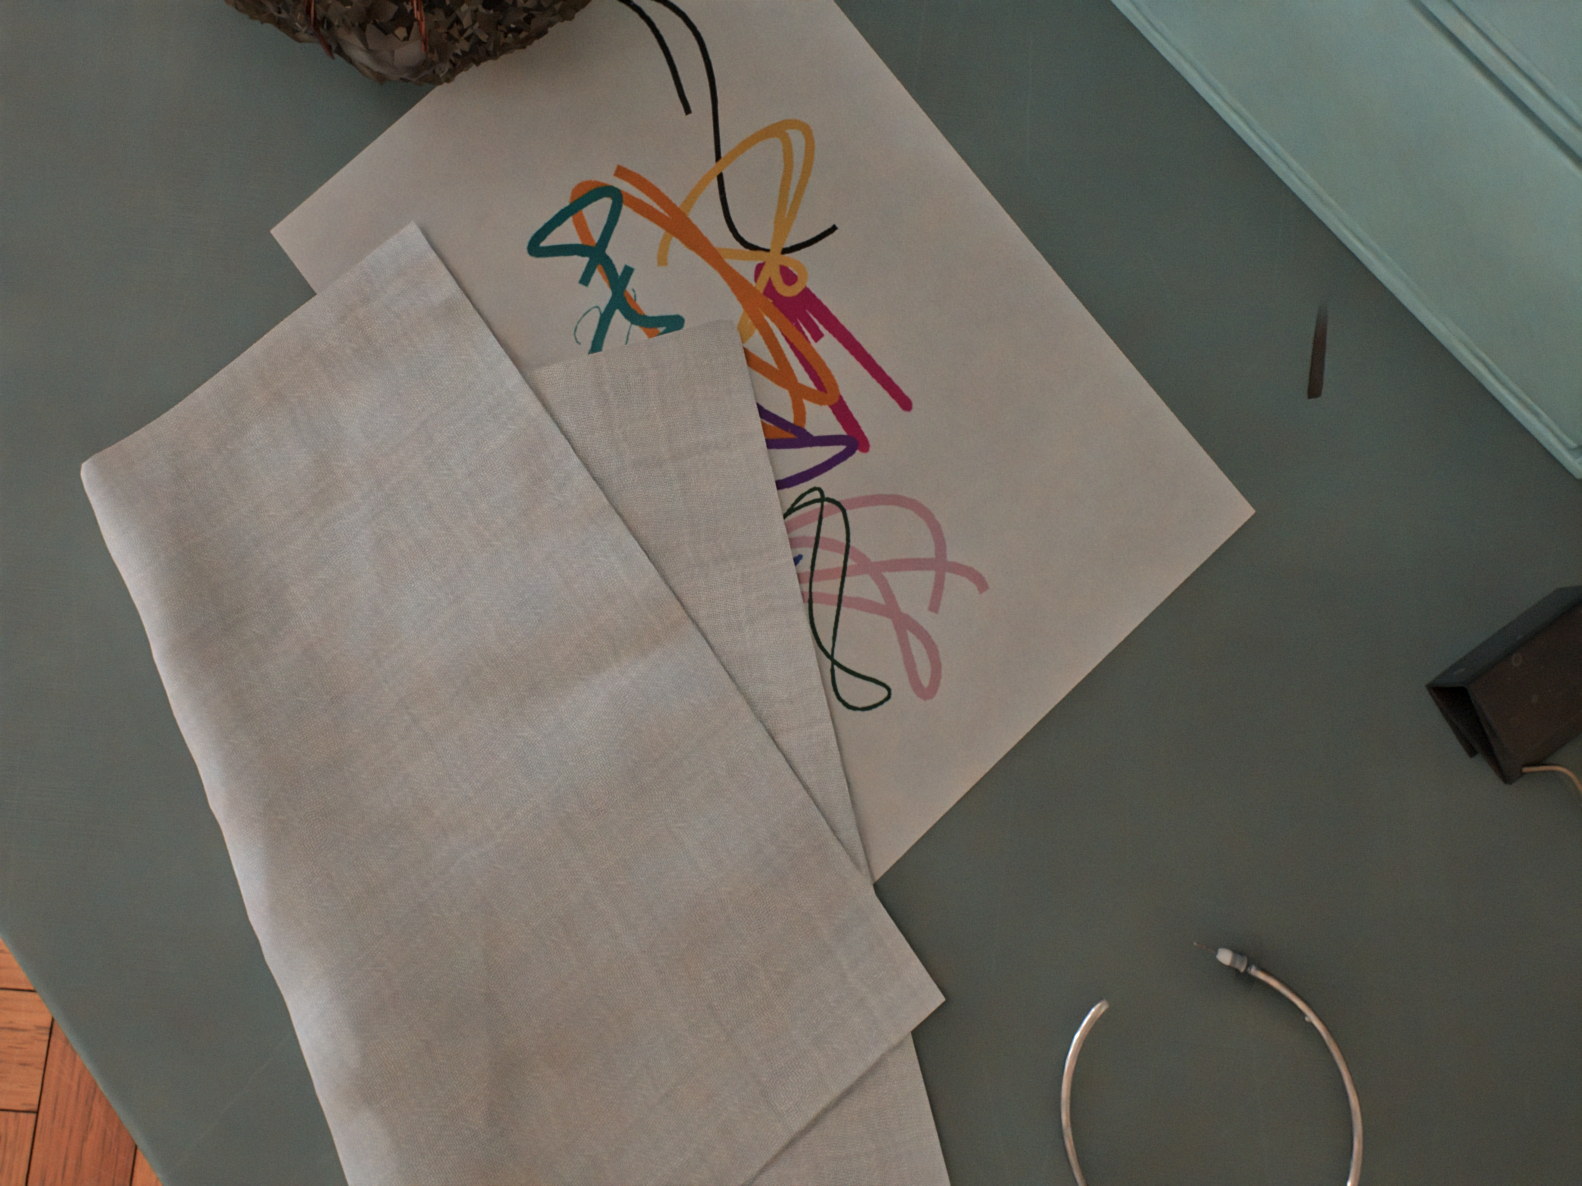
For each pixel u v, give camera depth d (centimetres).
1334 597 36.3
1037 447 36.9
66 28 38.7
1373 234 36.7
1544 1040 34.7
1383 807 35.5
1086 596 36.3
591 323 37.4
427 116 38.3
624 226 37.8
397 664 35.9
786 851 35.1
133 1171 132.2
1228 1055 34.7
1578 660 34.3
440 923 34.6
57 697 36.0
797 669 35.9
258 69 38.5
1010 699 35.9
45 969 35.1
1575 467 36.5
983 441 36.9
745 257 37.7
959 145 38.1
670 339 37.2
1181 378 37.2
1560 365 34.7
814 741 35.6
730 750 35.5
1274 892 35.2
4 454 37.0
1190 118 38.2
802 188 37.9
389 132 38.2
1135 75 38.4
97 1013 34.9
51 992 35.0
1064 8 38.7
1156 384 37.1
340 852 34.5
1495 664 34.2
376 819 35.0
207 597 35.5
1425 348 37.3
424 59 35.0
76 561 36.5
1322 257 37.6
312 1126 34.5
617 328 37.4
